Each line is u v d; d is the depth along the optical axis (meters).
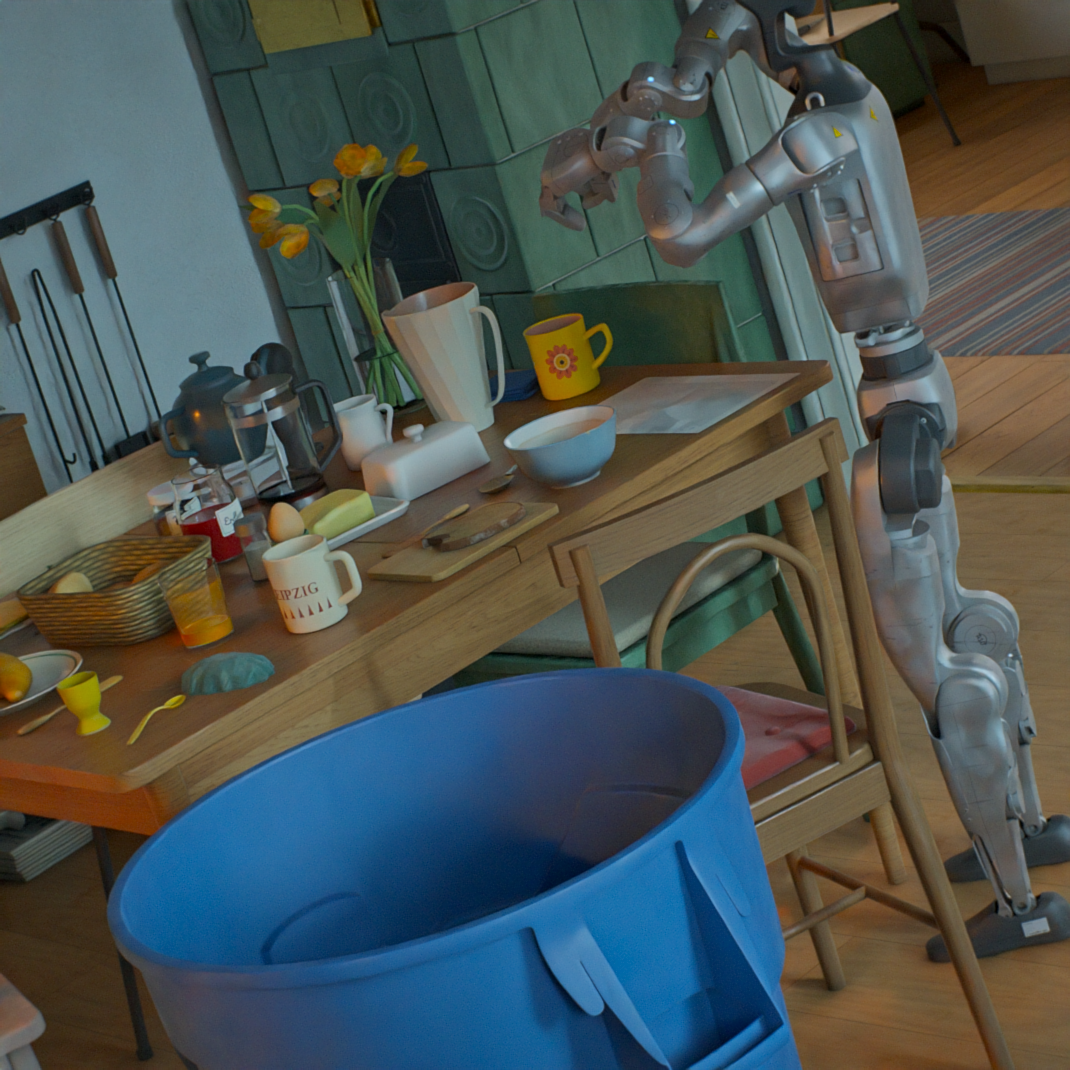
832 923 4.170
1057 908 3.903
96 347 5.748
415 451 3.996
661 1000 2.635
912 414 3.782
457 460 4.027
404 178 5.589
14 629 3.961
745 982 2.642
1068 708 4.633
